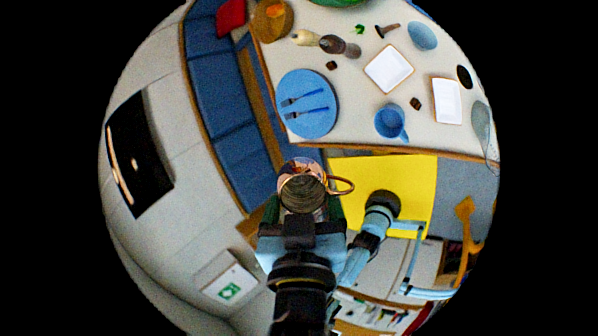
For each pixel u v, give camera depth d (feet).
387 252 3.982
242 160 3.781
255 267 4.605
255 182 4.156
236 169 3.656
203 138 3.069
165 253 2.336
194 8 1.183
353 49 0.984
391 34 0.781
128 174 1.584
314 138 1.889
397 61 0.883
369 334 2.053
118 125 1.186
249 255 4.409
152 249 2.041
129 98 1.278
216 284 2.795
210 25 2.169
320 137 1.820
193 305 2.540
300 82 1.612
